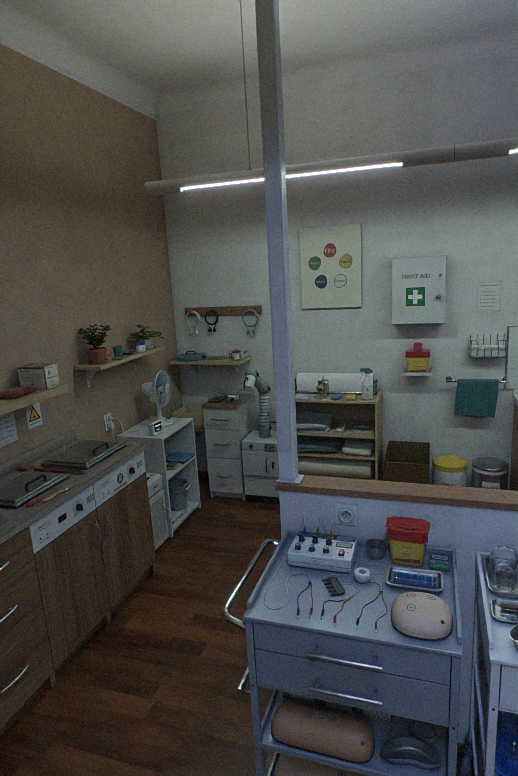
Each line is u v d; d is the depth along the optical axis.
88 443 2.975
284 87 3.664
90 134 3.262
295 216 3.859
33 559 2.214
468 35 3.152
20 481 2.466
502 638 1.322
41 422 2.899
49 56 2.902
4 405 2.376
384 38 3.128
